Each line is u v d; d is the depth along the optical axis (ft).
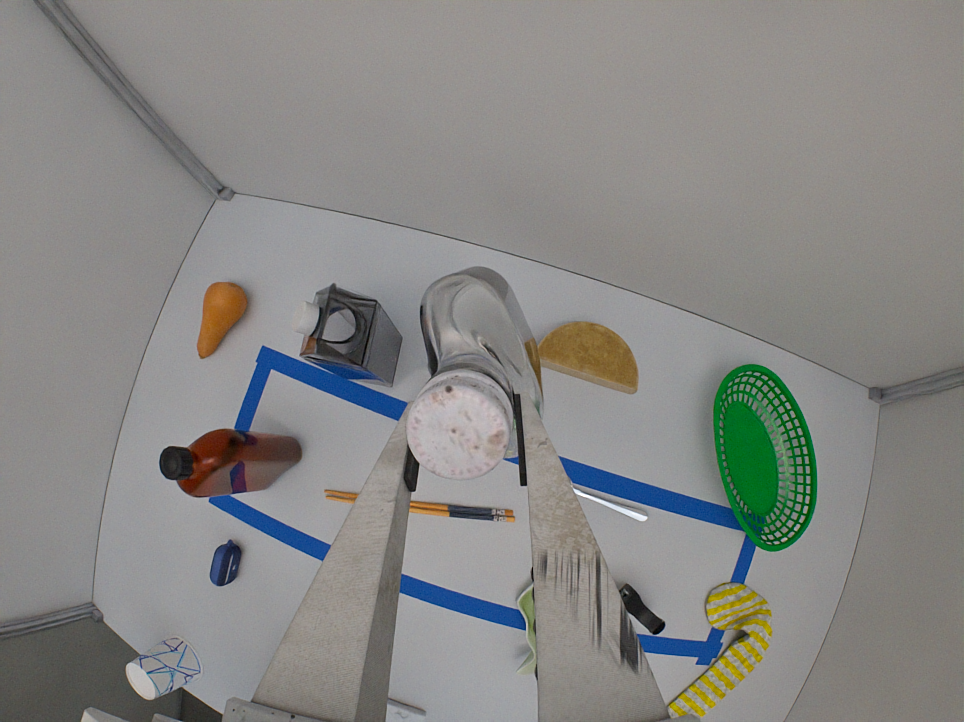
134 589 1.551
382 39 0.851
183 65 1.024
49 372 1.242
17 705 1.005
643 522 1.527
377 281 1.846
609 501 1.533
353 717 0.183
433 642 1.463
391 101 1.089
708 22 0.531
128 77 1.089
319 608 0.254
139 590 1.550
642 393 1.653
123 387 1.748
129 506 1.663
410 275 1.841
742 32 0.511
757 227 1.026
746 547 1.450
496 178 1.329
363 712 0.195
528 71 0.846
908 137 0.448
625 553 1.503
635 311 1.737
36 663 1.426
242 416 1.739
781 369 1.624
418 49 0.864
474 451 0.353
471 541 1.561
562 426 1.646
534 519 0.302
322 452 1.681
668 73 0.698
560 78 0.835
